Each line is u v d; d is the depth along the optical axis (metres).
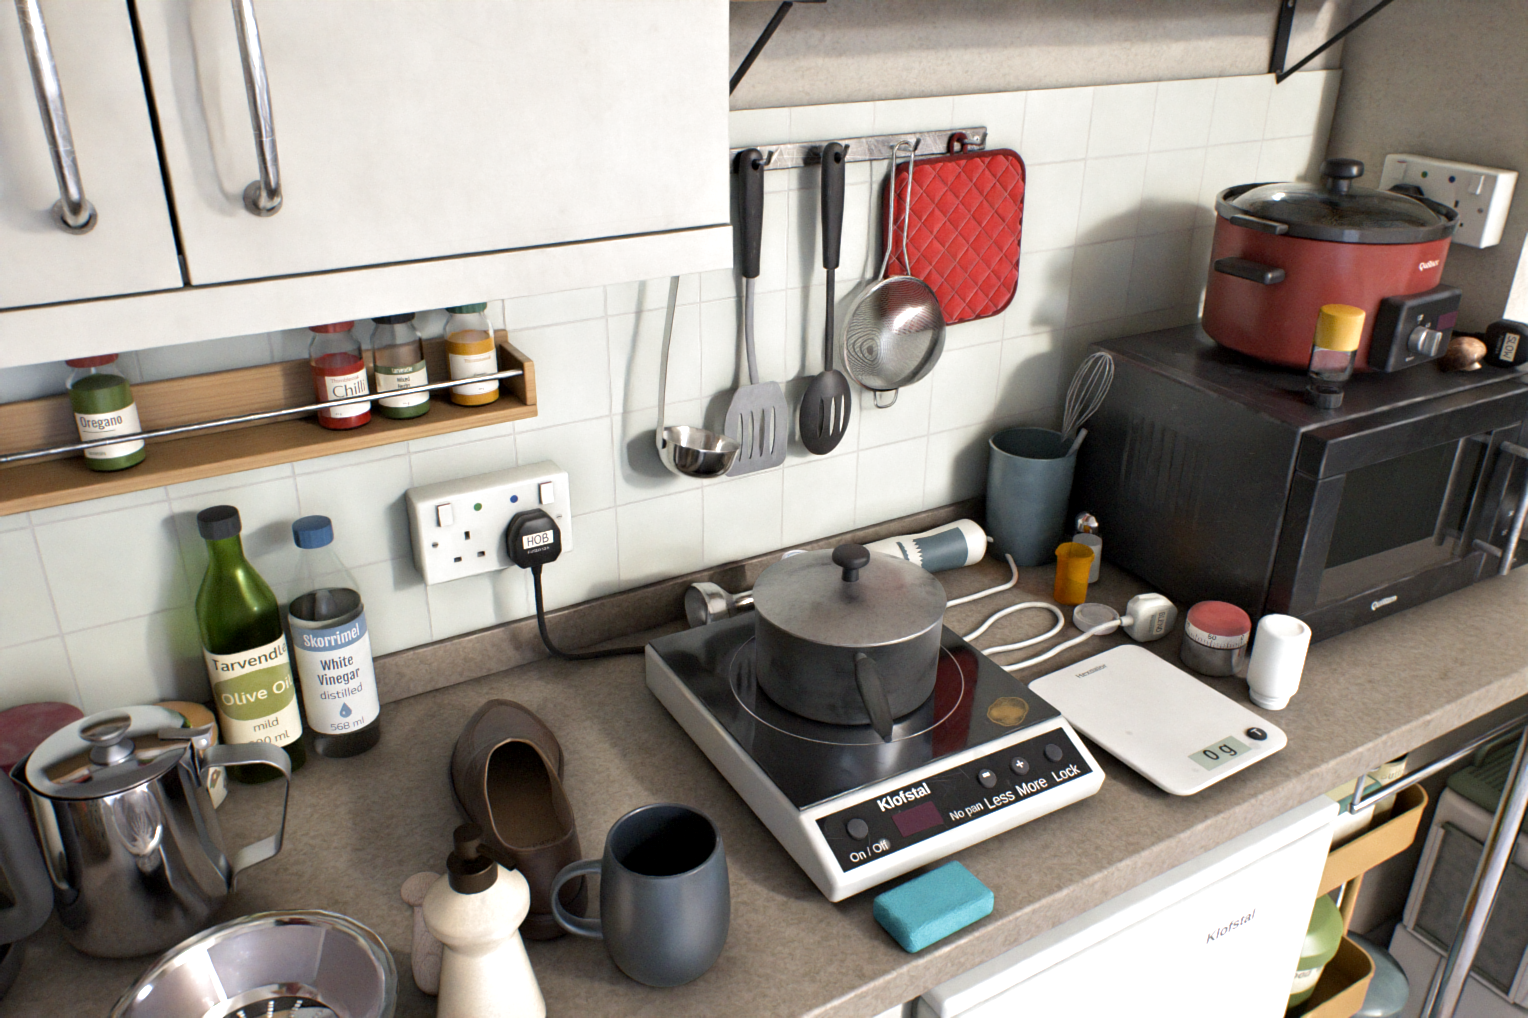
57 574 0.994
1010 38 1.290
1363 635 1.331
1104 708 1.169
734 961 0.903
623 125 0.781
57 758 0.855
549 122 0.756
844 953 0.911
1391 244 1.221
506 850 0.899
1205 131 1.480
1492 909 1.601
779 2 1.138
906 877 0.984
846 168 1.235
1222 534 1.291
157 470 0.939
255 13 0.617
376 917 0.937
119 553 1.012
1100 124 1.389
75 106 0.626
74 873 0.850
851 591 1.071
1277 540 1.232
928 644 1.061
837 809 0.974
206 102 0.655
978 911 0.934
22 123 0.617
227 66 0.654
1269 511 1.231
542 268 0.790
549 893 0.898
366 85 0.693
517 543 1.136
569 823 0.965
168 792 0.860
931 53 1.246
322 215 0.708
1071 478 1.431
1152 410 1.342
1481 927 1.609
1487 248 1.460
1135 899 1.050
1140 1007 1.105
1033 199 1.380
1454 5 1.433
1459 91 1.449
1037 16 1.297
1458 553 1.361
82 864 0.846
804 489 1.369
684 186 0.820
